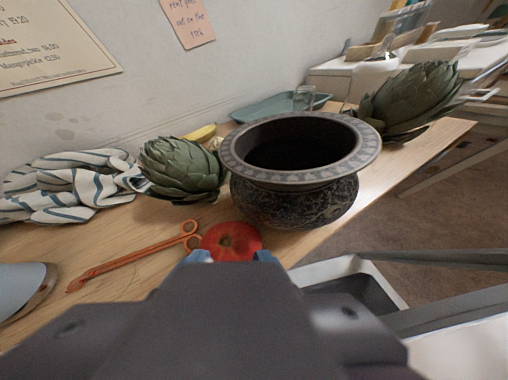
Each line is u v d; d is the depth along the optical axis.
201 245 0.133
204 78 0.325
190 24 0.254
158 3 0.221
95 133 0.294
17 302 0.147
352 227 0.930
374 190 0.191
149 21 0.229
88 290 0.166
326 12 0.361
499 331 0.109
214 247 0.125
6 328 0.154
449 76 0.161
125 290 0.160
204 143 0.362
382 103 0.197
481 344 0.106
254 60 0.353
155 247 0.181
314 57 0.437
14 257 0.218
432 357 0.106
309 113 0.109
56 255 0.208
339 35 0.427
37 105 0.230
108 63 0.237
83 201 0.234
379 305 0.517
